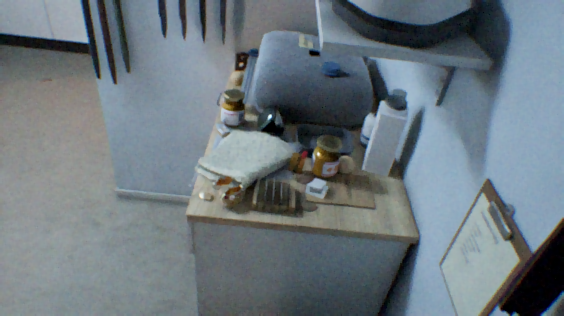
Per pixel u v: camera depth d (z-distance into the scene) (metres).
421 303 0.909
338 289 1.100
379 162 1.101
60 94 3.071
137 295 1.799
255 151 1.096
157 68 1.789
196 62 1.764
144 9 1.629
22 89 3.071
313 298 1.131
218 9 1.618
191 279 1.894
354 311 1.164
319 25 0.763
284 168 1.101
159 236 2.078
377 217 0.987
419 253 0.949
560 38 0.546
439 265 0.827
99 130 2.756
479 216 0.693
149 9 1.629
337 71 1.270
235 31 1.672
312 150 1.126
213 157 1.052
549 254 0.434
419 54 0.683
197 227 0.966
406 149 1.115
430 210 0.912
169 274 1.903
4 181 2.275
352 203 1.012
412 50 0.685
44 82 3.188
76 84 3.215
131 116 1.951
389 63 1.376
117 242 2.019
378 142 1.066
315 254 1.012
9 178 2.298
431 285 0.867
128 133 2.014
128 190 2.248
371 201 1.025
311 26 1.647
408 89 1.151
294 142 1.208
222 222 0.942
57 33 3.509
